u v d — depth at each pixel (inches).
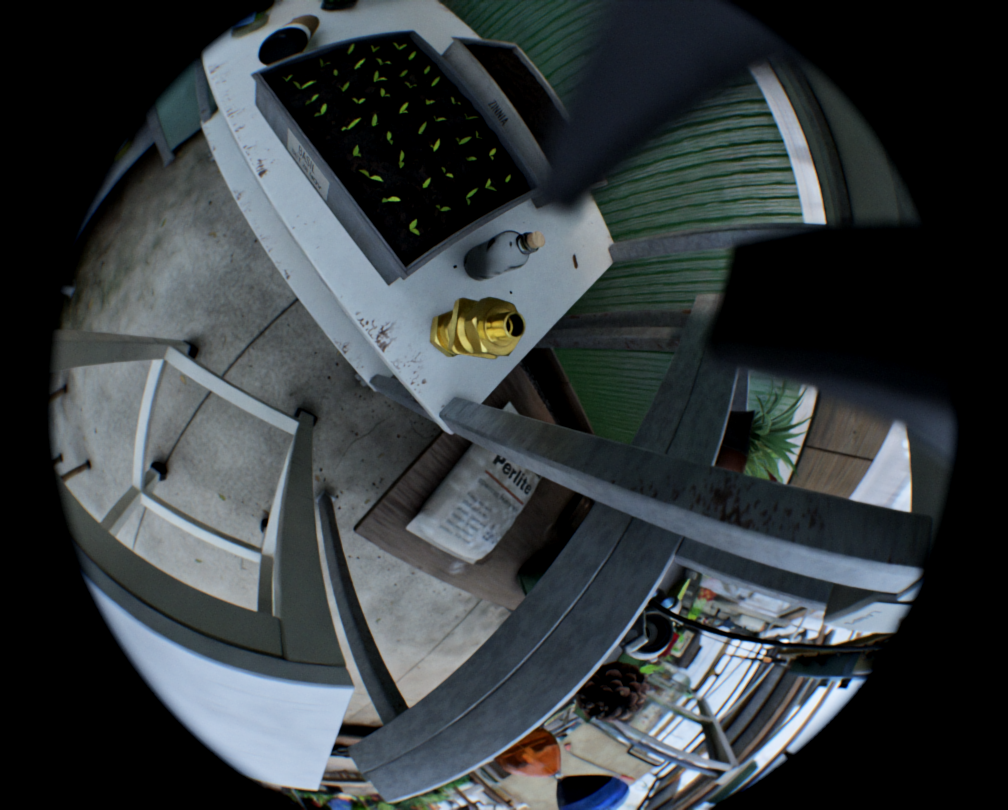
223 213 16.07
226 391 16.02
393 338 10.02
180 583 2.02
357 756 3.60
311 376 27.32
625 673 9.99
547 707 5.08
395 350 10.14
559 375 44.86
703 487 4.04
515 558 38.97
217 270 17.74
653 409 12.34
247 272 20.36
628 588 7.31
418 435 36.65
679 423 11.01
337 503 30.45
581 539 9.68
